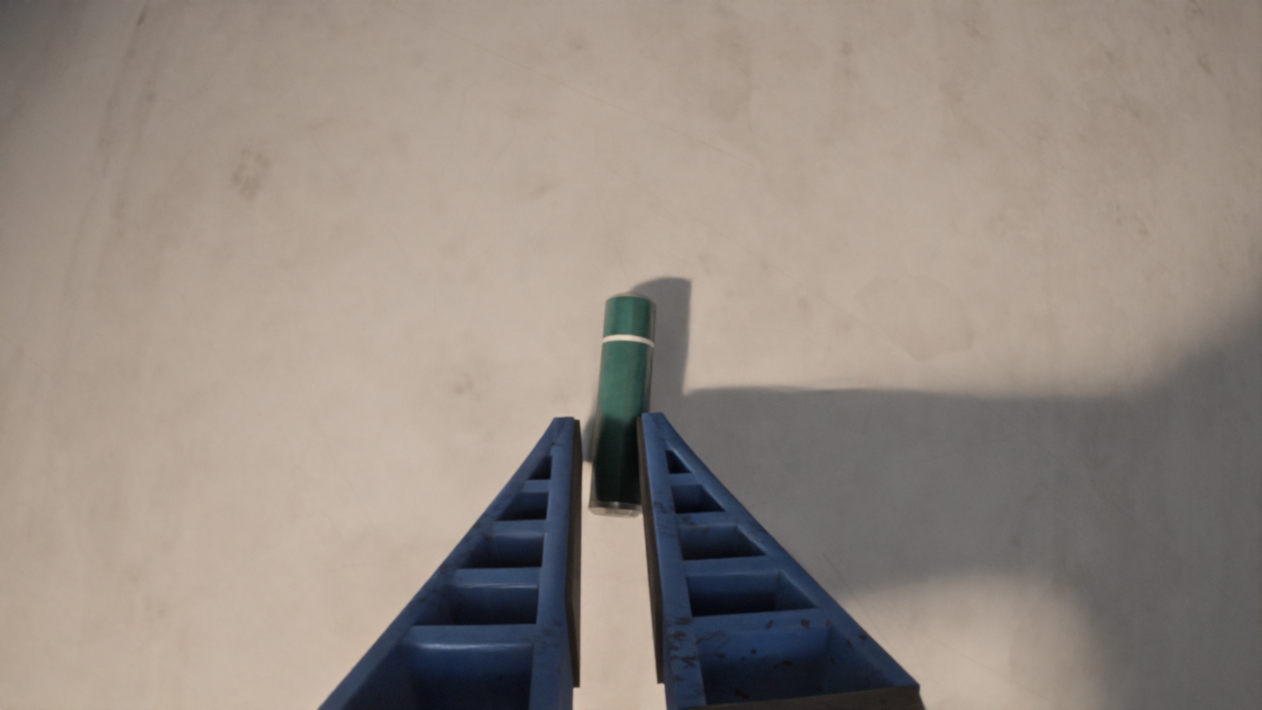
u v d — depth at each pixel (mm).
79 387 157
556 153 182
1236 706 171
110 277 163
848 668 96
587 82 187
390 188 176
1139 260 196
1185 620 174
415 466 163
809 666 102
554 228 178
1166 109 211
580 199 180
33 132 168
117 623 147
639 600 162
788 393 175
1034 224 193
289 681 150
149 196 169
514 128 182
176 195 169
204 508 155
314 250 170
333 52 182
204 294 165
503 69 185
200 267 166
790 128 190
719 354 176
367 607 155
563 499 130
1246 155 212
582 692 156
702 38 194
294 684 150
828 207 187
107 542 151
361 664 93
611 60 189
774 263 182
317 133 177
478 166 179
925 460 176
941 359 182
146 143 171
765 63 194
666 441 148
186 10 180
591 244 178
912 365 180
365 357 167
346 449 162
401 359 167
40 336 158
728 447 171
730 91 191
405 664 99
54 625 145
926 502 173
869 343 180
